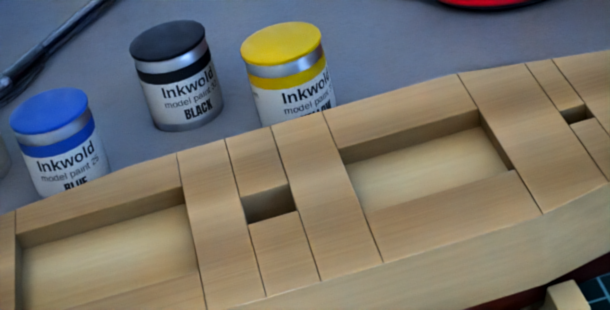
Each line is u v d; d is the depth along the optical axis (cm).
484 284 33.5
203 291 33.1
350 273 32.5
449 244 32.6
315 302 32.7
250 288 32.8
